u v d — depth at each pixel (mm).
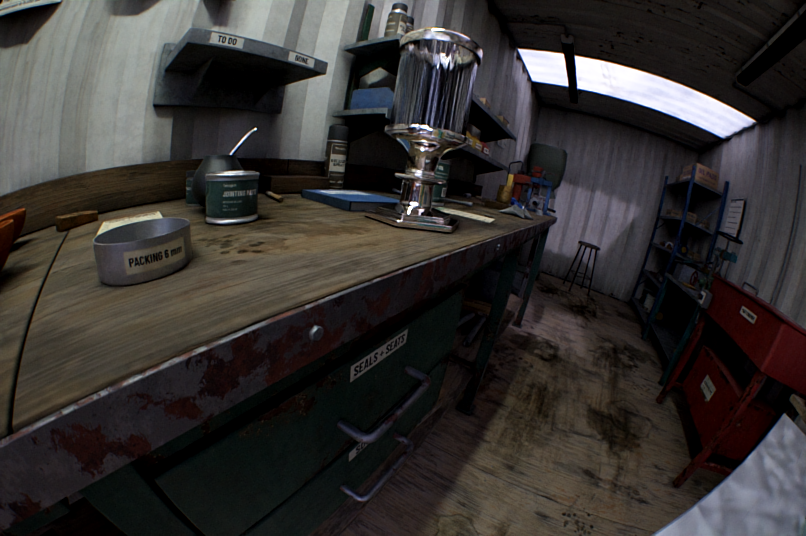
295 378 228
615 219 3179
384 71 897
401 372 408
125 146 351
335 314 180
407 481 918
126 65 260
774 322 509
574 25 1223
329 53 679
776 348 478
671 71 1141
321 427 274
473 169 1920
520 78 2194
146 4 200
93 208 313
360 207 494
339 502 378
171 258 156
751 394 569
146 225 180
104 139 305
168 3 234
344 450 344
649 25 825
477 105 1173
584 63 1709
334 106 789
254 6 414
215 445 160
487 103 1332
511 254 999
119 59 237
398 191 991
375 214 420
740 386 749
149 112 356
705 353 1096
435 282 303
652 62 1182
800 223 569
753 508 66
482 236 443
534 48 1756
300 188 670
